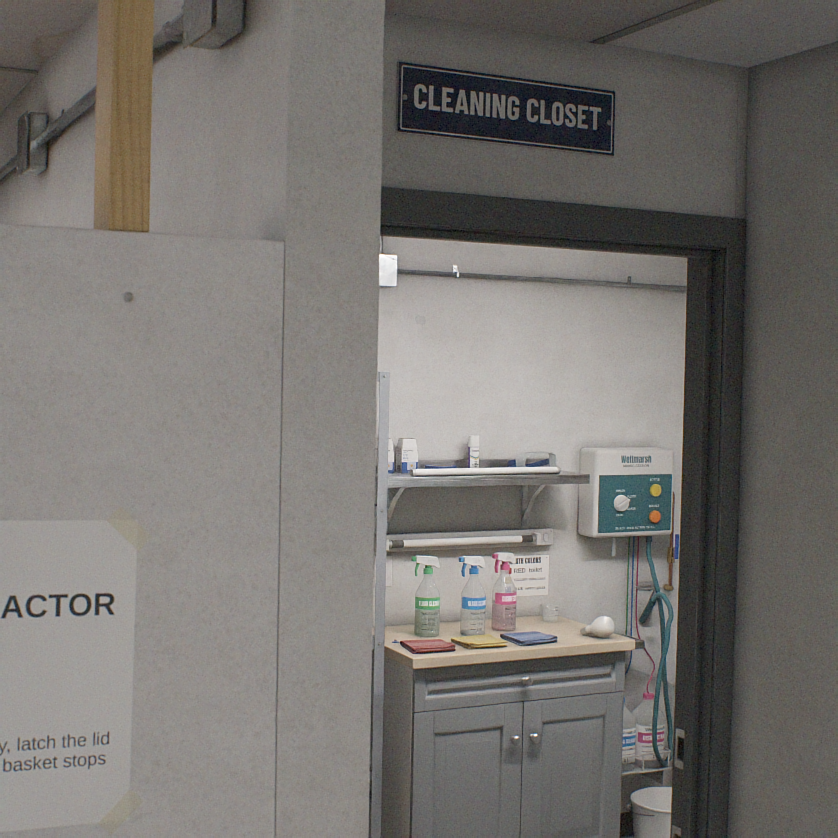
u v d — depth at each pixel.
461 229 2.123
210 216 1.502
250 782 1.287
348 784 1.332
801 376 2.228
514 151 2.153
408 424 4.746
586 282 5.019
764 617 2.307
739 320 2.353
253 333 1.272
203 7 1.397
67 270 1.194
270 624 1.290
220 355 1.259
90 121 2.081
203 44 1.452
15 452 1.180
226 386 1.262
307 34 1.284
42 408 1.189
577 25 2.107
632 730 5.055
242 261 1.265
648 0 1.956
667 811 4.714
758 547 2.323
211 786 1.270
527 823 4.433
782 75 2.271
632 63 2.246
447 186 2.103
